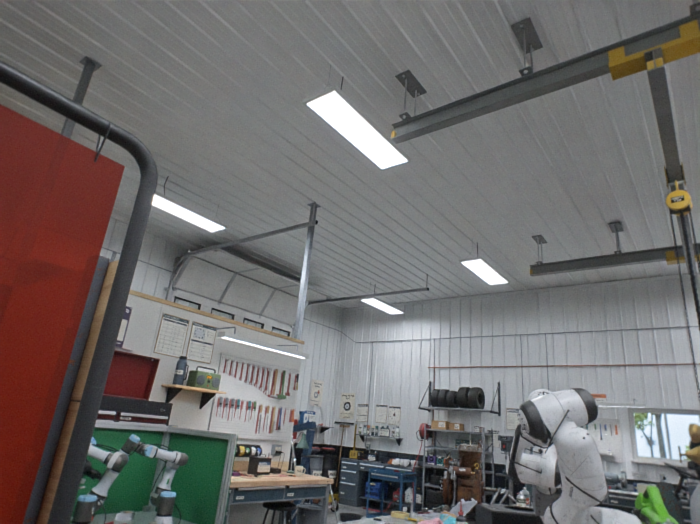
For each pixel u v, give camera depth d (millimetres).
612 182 5356
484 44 3670
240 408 4935
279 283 9181
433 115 3837
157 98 4648
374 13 3488
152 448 2805
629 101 4117
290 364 5640
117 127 671
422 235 7211
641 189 5441
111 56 4152
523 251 7454
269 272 8592
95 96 4703
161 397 4270
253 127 4960
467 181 5574
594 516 1288
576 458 1238
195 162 5746
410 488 9164
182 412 4417
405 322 10649
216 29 3762
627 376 7722
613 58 2994
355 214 6723
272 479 4377
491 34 3575
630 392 7641
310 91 4352
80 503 2418
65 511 552
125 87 4533
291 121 4809
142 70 4287
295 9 3516
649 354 7654
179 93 4542
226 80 4315
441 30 3580
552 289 8903
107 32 3867
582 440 1241
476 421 8975
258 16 3606
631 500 6677
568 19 3392
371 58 3908
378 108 4499
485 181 5575
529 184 5552
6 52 4221
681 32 2789
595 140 4668
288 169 5710
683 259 5691
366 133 4200
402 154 4455
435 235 7169
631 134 4534
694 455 1684
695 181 5192
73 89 4629
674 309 7649
